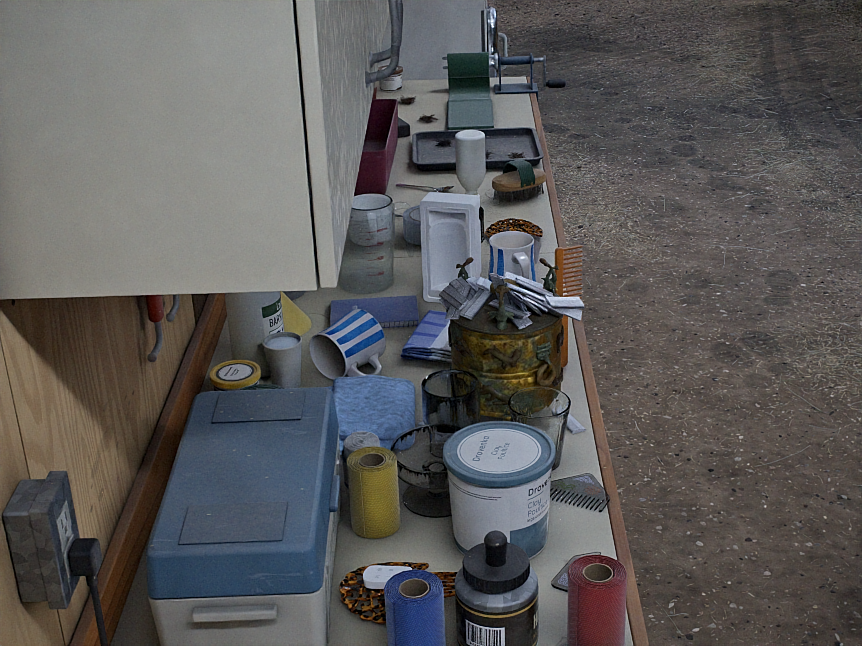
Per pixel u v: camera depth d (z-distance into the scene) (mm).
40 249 1165
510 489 1526
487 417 1904
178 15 1069
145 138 1117
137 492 1634
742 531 3054
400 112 3278
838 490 3190
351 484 1621
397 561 1600
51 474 1239
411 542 1634
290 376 1983
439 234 2229
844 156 5358
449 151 2979
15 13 1070
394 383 1950
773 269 4380
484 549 1429
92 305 1504
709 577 2902
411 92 3435
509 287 1788
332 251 1163
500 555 1394
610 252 4560
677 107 6053
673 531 3064
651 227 4754
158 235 1157
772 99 6109
